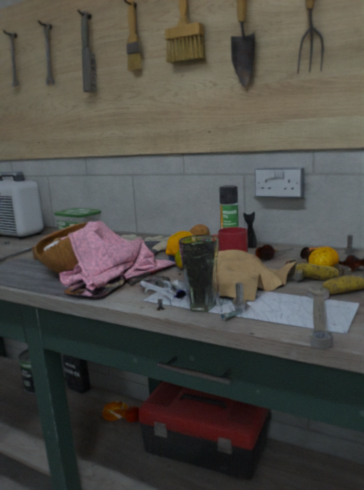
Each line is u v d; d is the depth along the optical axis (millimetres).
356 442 1460
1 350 2303
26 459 1493
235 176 1448
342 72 1201
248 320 870
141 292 1061
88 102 1656
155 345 973
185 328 882
